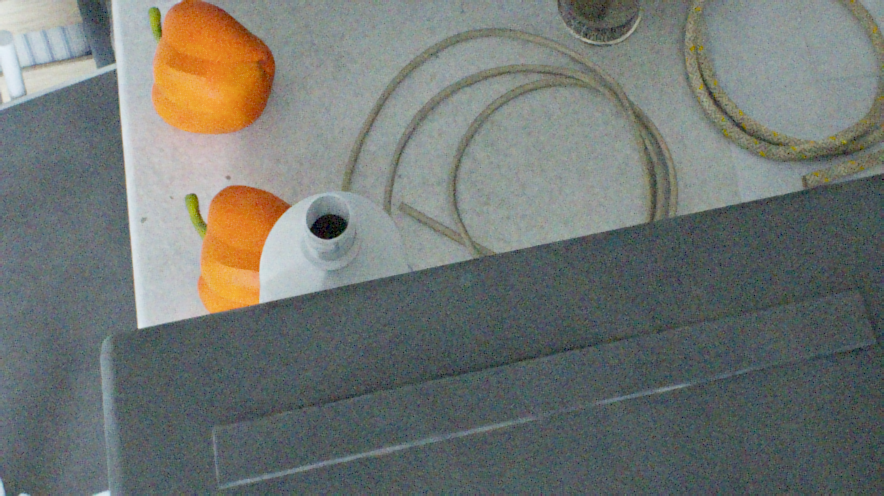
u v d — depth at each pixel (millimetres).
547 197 1022
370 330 636
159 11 1047
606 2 1040
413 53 1078
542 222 1013
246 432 613
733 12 1093
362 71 1071
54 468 1242
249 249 925
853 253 652
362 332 636
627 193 1023
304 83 1066
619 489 603
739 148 1039
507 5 1097
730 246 654
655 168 1026
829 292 644
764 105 1055
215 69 988
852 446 611
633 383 622
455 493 603
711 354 628
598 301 642
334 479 606
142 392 624
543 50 1078
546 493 603
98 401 1259
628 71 1070
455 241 1006
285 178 1030
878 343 632
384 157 1037
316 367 629
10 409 1275
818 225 659
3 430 1268
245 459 608
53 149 1382
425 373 627
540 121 1050
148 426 617
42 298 1316
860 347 631
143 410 620
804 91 1061
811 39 1081
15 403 1277
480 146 1041
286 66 1073
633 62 1073
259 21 1092
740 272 648
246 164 1035
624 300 642
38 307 1313
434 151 1039
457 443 613
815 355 628
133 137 1046
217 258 927
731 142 1041
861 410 618
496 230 1010
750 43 1080
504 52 1078
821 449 611
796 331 633
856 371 627
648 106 1056
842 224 659
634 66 1072
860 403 620
